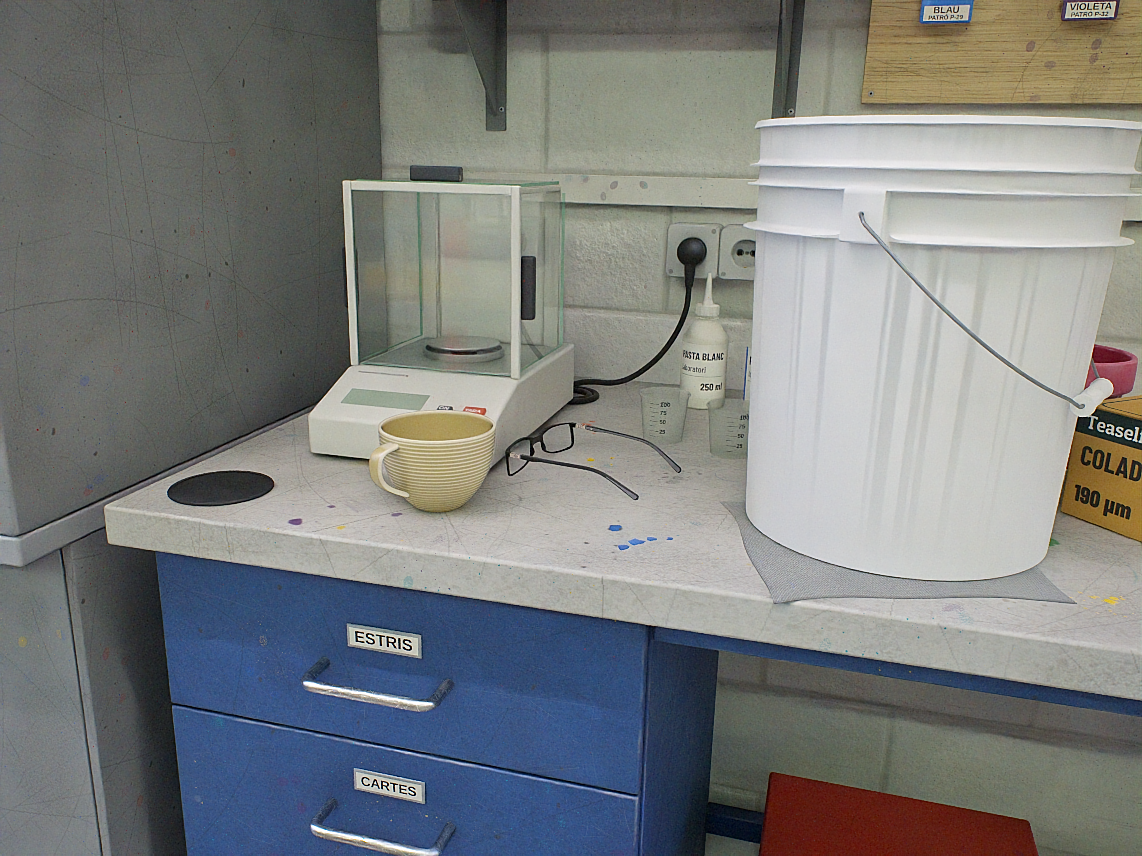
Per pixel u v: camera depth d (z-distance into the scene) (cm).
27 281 85.0
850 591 74.7
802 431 78.7
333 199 133.9
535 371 111.4
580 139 139.6
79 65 88.4
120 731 102.7
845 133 70.4
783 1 114.0
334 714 92.8
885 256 70.6
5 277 82.8
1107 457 88.0
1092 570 79.9
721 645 81.1
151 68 97.3
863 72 127.0
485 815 91.0
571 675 84.2
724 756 160.0
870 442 74.9
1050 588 76.1
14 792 104.9
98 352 94.0
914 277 67.8
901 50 123.1
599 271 144.0
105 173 92.7
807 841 115.2
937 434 73.0
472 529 85.6
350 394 105.6
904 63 123.3
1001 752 146.5
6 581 96.8
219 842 101.7
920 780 151.4
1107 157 68.6
